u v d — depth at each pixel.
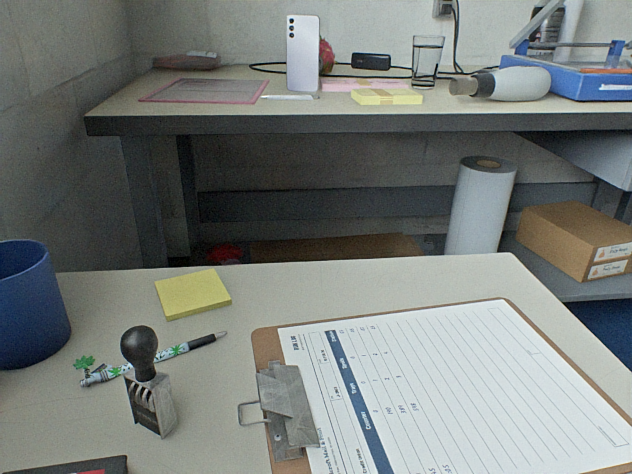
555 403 0.406
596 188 1.841
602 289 1.499
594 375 0.443
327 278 0.587
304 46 1.046
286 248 1.670
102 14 1.214
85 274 0.584
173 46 1.505
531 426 0.384
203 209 1.683
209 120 0.871
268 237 1.885
